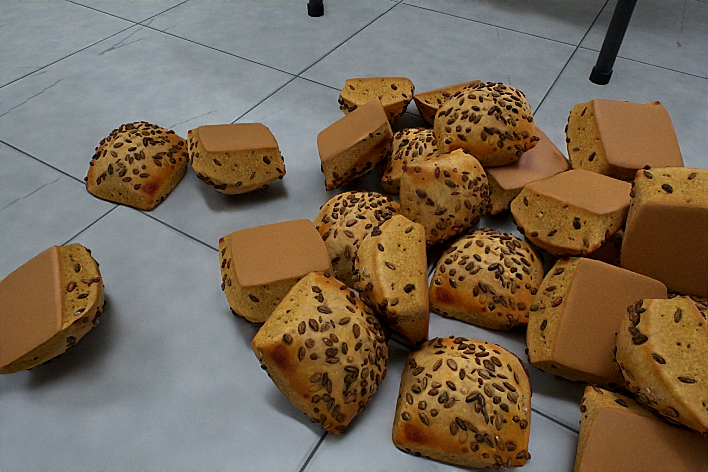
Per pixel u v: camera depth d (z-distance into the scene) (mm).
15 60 721
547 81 708
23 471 337
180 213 511
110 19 819
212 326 419
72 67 710
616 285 357
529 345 369
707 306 375
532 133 465
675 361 283
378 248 363
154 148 514
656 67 742
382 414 369
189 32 792
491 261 409
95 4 859
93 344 405
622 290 357
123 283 448
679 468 291
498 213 520
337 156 487
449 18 847
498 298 402
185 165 541
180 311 428
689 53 775
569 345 351
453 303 418
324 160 493
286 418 366
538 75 719
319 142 526
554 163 486
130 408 369
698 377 278
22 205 514
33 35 775
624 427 301
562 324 352
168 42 768
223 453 348
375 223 440
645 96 685
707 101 679
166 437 355
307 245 410
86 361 394
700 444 292
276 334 332
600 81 701
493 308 404
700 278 368
